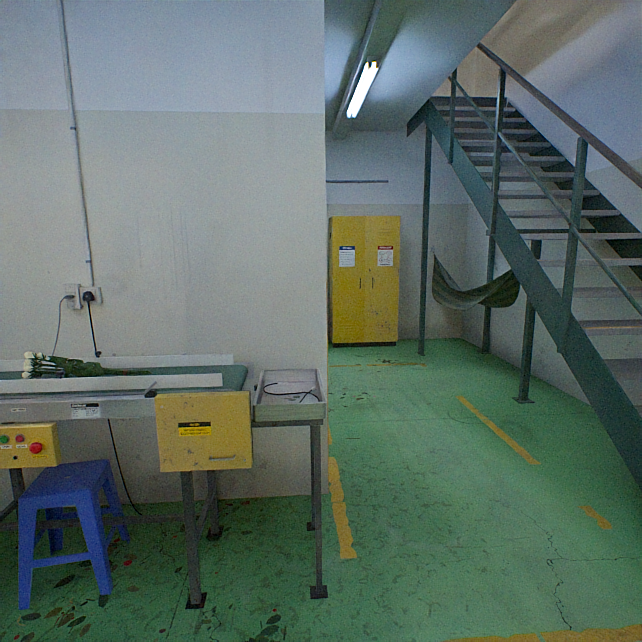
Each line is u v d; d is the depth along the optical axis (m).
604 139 3.339
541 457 2.688
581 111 3.594
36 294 1.997
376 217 5.412
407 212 5.896
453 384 4.147
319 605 1.586
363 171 5.746
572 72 3.697
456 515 2.113
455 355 5.270
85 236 1.944
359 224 5.413
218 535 1.973
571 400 3.683
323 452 2.264
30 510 1.553
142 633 1.477
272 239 2.033
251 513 2.144
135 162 1.921
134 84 1.861
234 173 1.963
